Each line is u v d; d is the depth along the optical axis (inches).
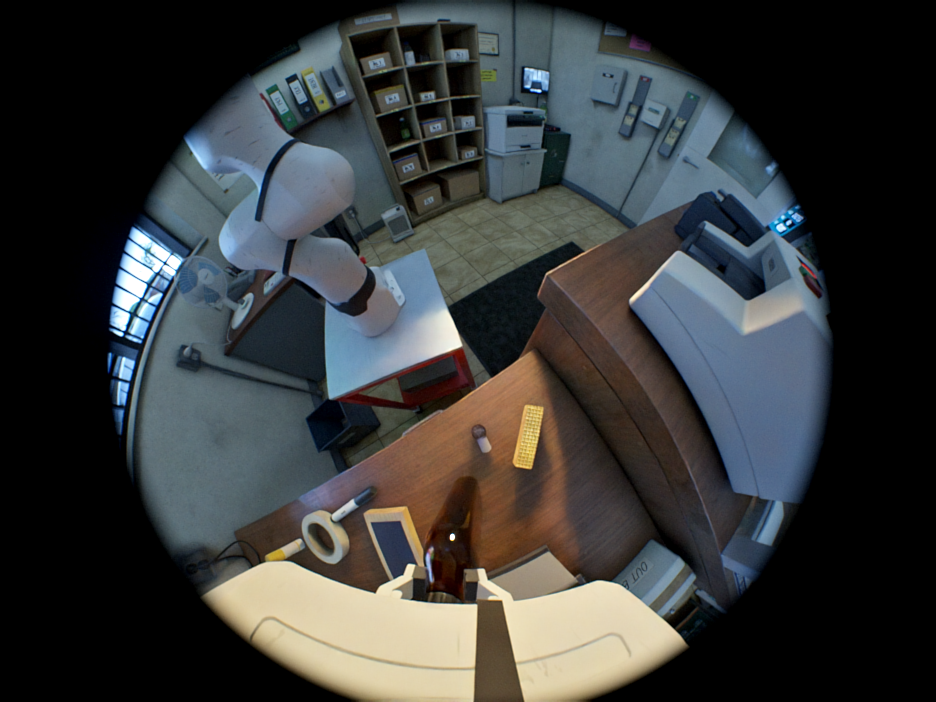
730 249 4.11
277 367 32.61
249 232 4.92
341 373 16.85
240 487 12.82
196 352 12.96
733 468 3.06
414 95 24.58
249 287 24.56
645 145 28.57
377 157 41.94
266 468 19.16
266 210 4.72
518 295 50.31
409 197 57.01
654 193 39.47
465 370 24.59
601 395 8.61
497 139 42.48
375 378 16.39
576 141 47.89
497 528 9.15
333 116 22.36
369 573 8.01
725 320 2.80
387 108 23.85
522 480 10.07
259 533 8.34
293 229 6.41
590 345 7.55
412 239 62.48
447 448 11.06
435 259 57.54
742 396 2.69
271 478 18.96
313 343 36.13
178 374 9.39
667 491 5.80
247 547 7.35
